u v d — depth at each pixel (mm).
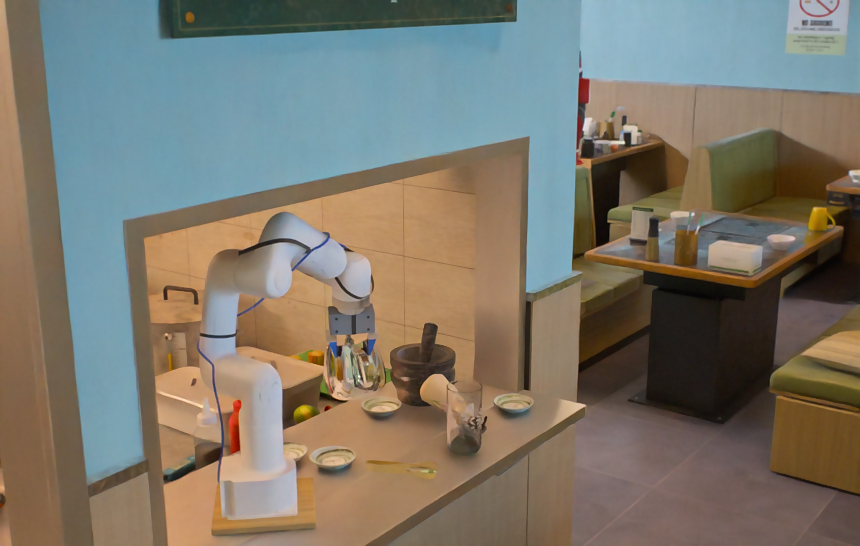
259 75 1765
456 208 2789
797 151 7714
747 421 4872
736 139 7215
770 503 4101
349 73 1944
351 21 1887
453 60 2195
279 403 1977
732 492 4190
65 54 1467
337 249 2048
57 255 1481
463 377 2904
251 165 1784
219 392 2000
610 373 5475
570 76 2593
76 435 1557
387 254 2967
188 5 1591
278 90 1806
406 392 2533
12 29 1372
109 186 1561
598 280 5580
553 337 2700
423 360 2581
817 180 7675
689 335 4894
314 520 1975
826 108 7525
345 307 2146
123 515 1659
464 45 2218
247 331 3391
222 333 2009
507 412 2503
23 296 1485
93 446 1615
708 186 6861
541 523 2816
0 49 1385
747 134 7429
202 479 2169
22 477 1599
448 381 2537
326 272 2046
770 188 7756
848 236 7634
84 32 1485
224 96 1711
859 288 7010
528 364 2634
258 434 1964
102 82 1522
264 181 1815
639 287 5748
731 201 7160
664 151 8328
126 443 1666
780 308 6576
